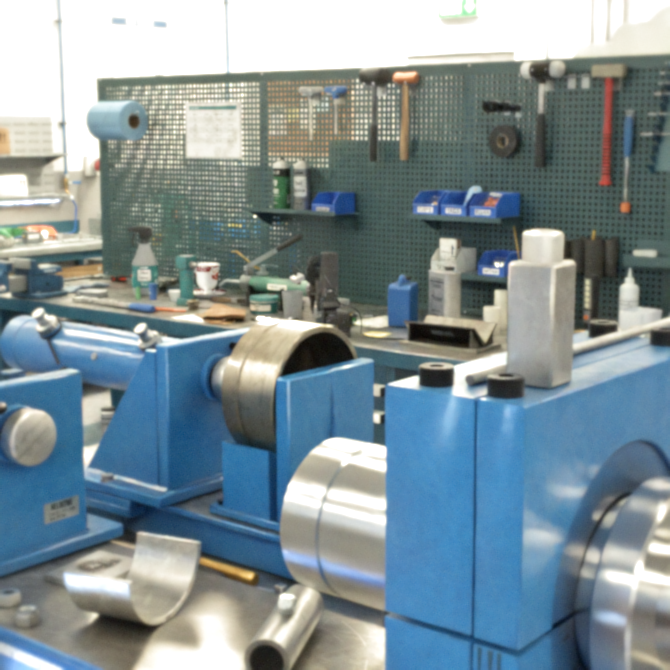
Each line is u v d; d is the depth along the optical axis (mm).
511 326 897
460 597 890
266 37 8426
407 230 4366
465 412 866
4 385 1483
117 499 1817
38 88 7241
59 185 7431
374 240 4516
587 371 956
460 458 874
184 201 5036
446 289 3872
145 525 1836
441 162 4236
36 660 1330
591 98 3825
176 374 1773
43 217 7365
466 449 869
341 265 4551
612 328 1101
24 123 7166
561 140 3910
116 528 1631
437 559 899
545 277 875
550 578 889
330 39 8076
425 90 4214
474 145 4117
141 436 1811
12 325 2093
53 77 7317
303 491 1116
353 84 4407
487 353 3497
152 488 1801
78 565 1514
